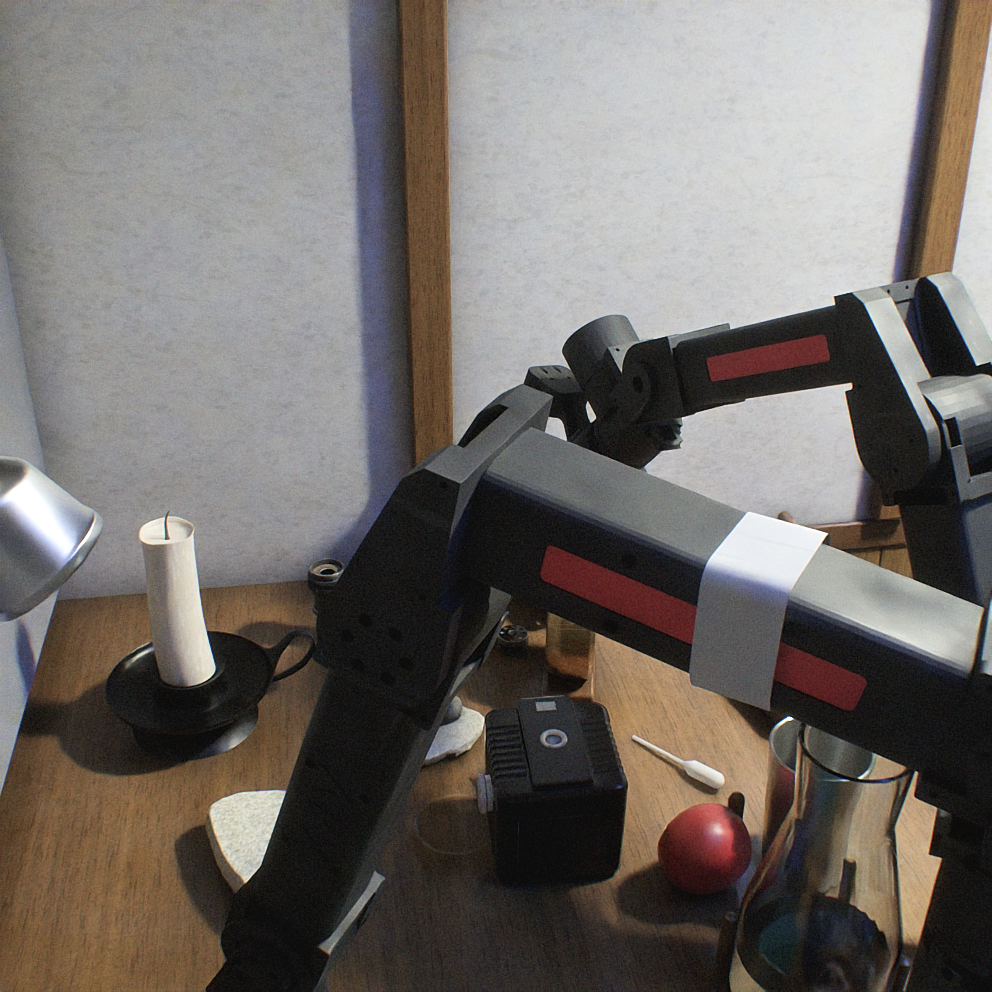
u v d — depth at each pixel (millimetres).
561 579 430
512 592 442
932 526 668
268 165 968
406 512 424
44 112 915
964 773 396
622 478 442
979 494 652
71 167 938
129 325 1007
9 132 916
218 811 824
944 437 643
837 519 1241
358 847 547
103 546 1098
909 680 387
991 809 390
